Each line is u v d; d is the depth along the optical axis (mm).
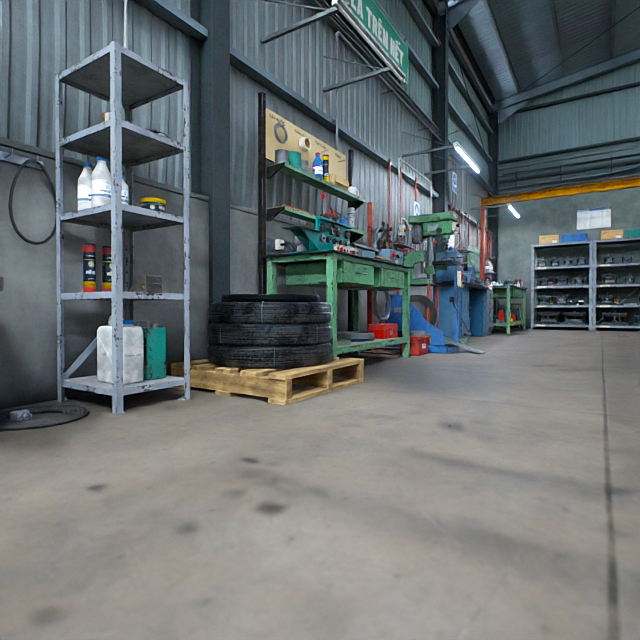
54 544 799
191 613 618
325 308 2335
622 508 944
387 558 754
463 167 6293
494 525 870
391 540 813
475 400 2063
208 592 663
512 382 2571
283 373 2009
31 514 915
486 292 7126
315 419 1705
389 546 792
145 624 596
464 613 618
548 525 870
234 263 3066
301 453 1303
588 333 7814
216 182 2759
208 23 2839
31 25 2056
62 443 1399
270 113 3212
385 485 1067
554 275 9686
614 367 3238
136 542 806
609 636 575
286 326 2185
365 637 573
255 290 3255
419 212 6461
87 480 1097
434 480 1098
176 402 2015
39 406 1874
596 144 9233
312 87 4050
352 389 2344
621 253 9020
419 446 1370
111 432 1524
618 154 9089
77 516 906
